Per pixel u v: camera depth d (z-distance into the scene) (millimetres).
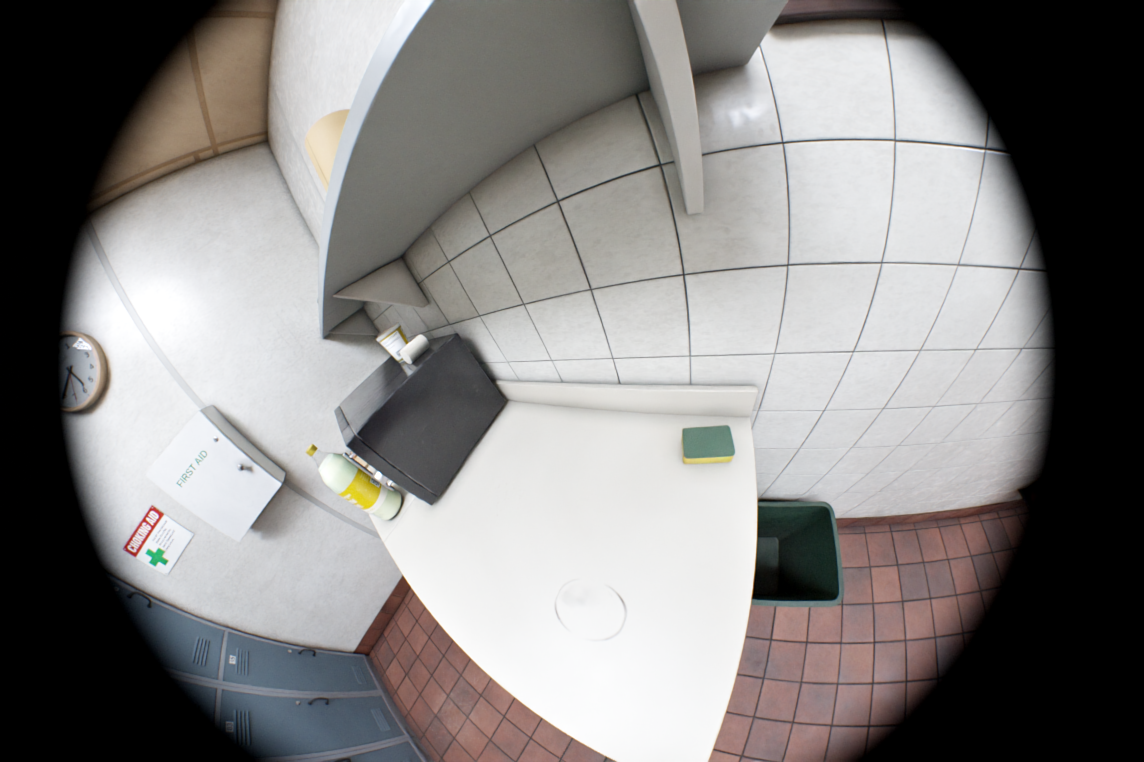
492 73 79
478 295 491
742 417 366
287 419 622
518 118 151
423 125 103
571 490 409
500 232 358
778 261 202
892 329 135
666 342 370
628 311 364
